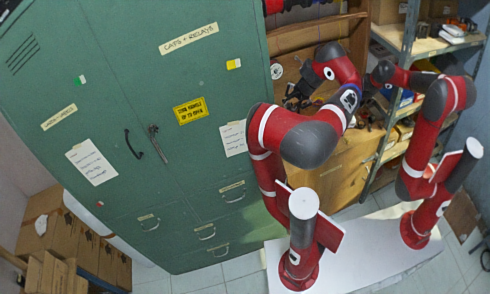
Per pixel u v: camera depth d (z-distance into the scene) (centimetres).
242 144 95.4
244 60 70.8
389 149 145.1
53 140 67.8
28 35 41.9
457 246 126.1
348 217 176.9
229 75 73.2
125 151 81.9
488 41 86.2
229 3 57.5
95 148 76.6
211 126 85.3
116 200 98.7
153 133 76.3
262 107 55.3
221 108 81.1
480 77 106.5
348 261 96.1
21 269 107.5
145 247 134.3
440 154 177.5
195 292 168.9
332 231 56.3
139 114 73.5
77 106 63.5
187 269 172.9
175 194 106.1
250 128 56.9
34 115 58.5
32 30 41.8
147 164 89.3
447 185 62.7
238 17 60.9
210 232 138.6
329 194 148.8
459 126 146.6
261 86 79.0
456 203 145.4
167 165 92.5
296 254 73.5
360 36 109.7
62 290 93.6
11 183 122.8
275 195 78.9
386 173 176.7
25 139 62.4
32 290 82.0
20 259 101.2
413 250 87.6
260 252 178.9
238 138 92.6
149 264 182.1
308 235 61.8
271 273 102.7
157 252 142.1
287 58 123.1
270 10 88.3
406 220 95.4
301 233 60.3
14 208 120.5
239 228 144.0
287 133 49.5
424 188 70.7
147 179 94.8
